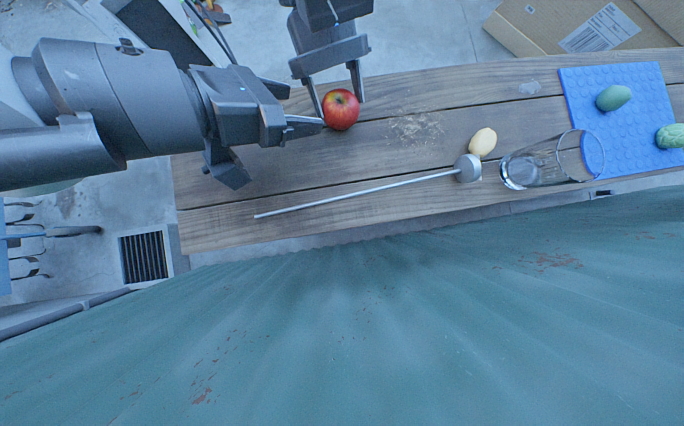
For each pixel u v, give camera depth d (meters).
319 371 0.193
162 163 1.043
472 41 1.076
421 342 0.216
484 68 0.325
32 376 0.237
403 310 0.287
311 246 1.025
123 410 0.178
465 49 1.074
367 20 1.080
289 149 0.318
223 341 0.279
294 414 0.158
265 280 0.574
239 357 0.230
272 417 0.152
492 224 0.816
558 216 0.716
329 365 0.193
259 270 0.705
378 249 0.746
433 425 0.126
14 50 1.074
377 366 0.189
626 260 0.291
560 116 0.321
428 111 0.324
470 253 0.497
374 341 0.225
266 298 0.430
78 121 0.097
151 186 1.037
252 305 0.390
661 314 0.177
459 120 0.320
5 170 0.079
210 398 0.175
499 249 0.481
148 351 0.280
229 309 0.396
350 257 0.670
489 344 0.193
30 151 0.083
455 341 0.197
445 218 1.032
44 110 0.094
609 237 0.399
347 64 0.243
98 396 0.186
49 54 0.088
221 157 0.210
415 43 1.075
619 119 0.317
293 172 0.316
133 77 0.109
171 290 0.608
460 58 1.072
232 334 0.297
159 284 0.704
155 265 0.915
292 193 0.316
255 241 0.312
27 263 1.017
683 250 0.286
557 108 0.322
